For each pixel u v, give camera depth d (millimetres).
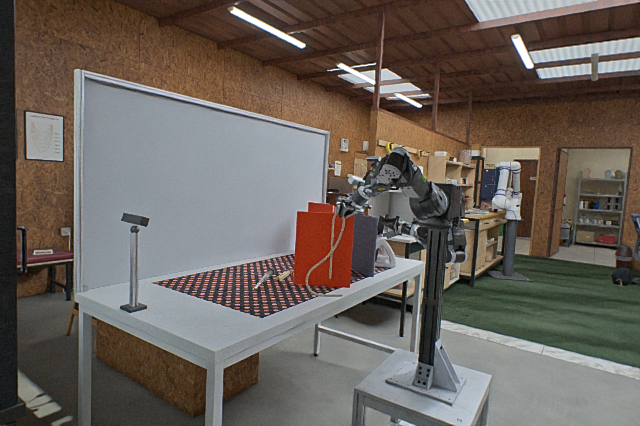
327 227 1636
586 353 3038
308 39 4894
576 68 5658
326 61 5752
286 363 2615
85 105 1381
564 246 9165
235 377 2191
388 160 1196
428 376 1472
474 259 4841
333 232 1598
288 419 2006
